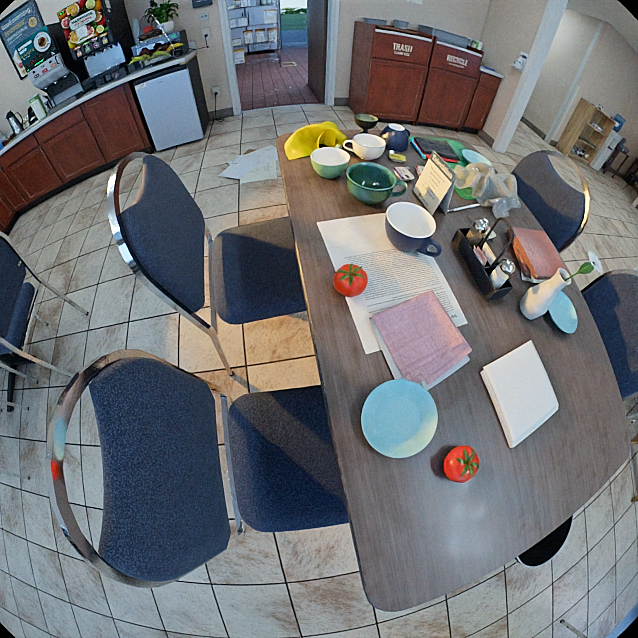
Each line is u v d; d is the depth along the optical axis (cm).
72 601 49.7
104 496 23.9
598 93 171.8
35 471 82.5
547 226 74.8
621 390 47.5
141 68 140.3
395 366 42.4
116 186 42.3
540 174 72.0
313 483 58.2
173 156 203.4
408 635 59.3
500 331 45.9
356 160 68.8
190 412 48.5
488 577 70.3
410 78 182.1
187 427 45.9
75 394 25.6
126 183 188.5
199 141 214.2
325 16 157.7
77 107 128.2
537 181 74.4
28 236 168.6
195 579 72.8
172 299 59.7
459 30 155.1
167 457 37.2
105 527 20.9
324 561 81.3
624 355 47.3
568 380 40.8
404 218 53.5
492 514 30.8
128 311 130.4
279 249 88.7
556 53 174.6
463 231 53.2
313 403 67.4
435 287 49.8
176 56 145.6
